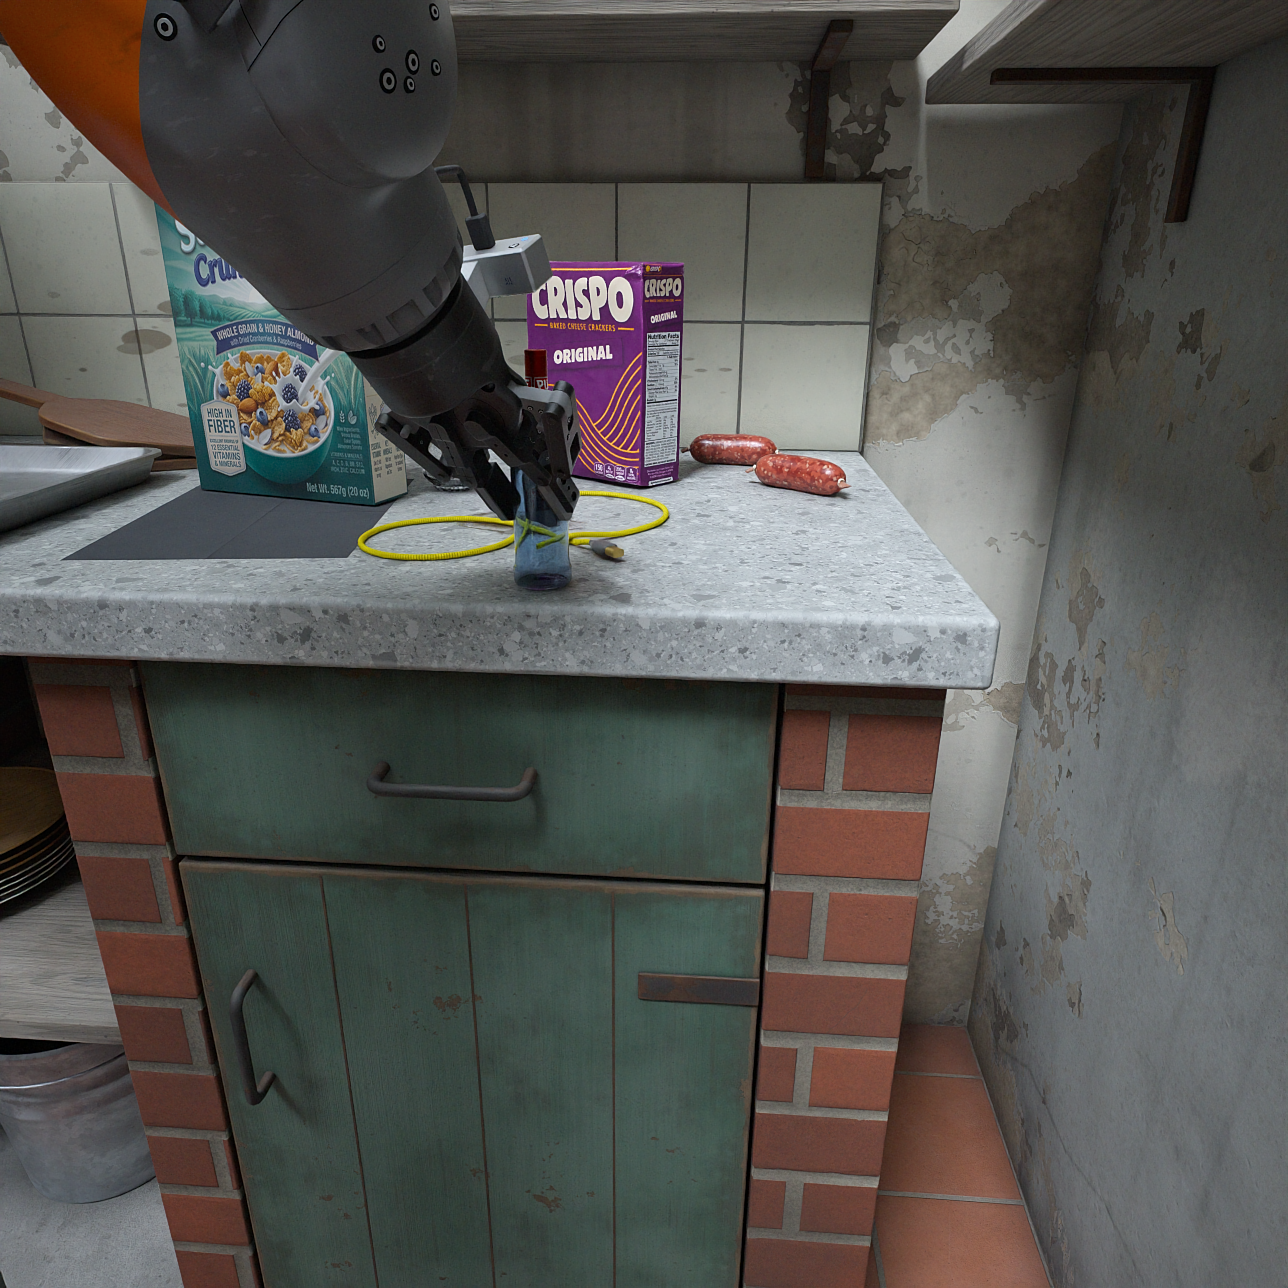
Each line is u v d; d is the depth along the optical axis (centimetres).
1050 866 114.6
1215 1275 76.3
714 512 84.8
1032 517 117.6
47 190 110.9
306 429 85.1
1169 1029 84.9
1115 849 97.0
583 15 84.4
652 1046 76.7
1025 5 68.4
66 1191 110.5
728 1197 82.3
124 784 71.3
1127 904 93.9
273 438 86.7
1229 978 75.8
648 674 61.5
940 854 136.2
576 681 65.3
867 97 102.4
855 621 59.1
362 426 83.0
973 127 102.7
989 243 106.7
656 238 107.8
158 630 63.0
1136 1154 90.4
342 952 75.6
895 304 109.8
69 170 111.2
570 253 109.1
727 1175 81.4
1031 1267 111.4
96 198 110.8
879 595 62.8
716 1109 78.7
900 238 107.2
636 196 106.4
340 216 39.8
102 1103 106.0
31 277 114.7
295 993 77.5
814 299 108.9
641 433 91.3
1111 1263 94.8
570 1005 75.8
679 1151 80.8
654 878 70.9
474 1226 86.1
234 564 68.6
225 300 83.3
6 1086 99.8
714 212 106.4
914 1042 144.1
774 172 105.7
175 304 85.2
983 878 137.1
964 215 105.9
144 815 72.2
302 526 79.0
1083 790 105.5
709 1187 82.0
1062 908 110.4
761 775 66.9
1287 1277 67.3
